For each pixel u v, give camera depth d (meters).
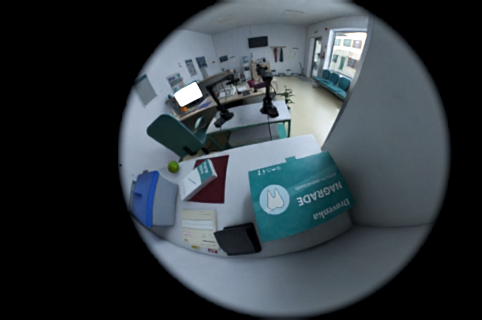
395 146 0.114
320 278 0.073
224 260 0.151
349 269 0.068
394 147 0.116
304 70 4.253
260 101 1.250
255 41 2.489
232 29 1.645
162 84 0.619
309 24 1.810
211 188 0.304
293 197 0.202
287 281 0.081
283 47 3.039
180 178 0.312
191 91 0.941
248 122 0.912
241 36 2.108
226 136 1.689
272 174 0.233
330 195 0.201
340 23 0.911
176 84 0.994
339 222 0.243
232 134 1.270
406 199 0.084
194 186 0.273
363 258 0.076
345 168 0.291
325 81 2.465
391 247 0.053
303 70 4.150
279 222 0.171
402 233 0.059
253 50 2.897
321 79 2.764
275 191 0.210
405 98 0.068
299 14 1.039
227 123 0.922
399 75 0.058
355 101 0.189
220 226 0.230
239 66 3.400
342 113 0.253
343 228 0.229
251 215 0.263
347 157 0.273
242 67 3.497
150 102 0.473
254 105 1.116
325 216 0.175
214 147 1.539
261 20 1.449
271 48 3.003
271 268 0.131
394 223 0.097
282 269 0.124
